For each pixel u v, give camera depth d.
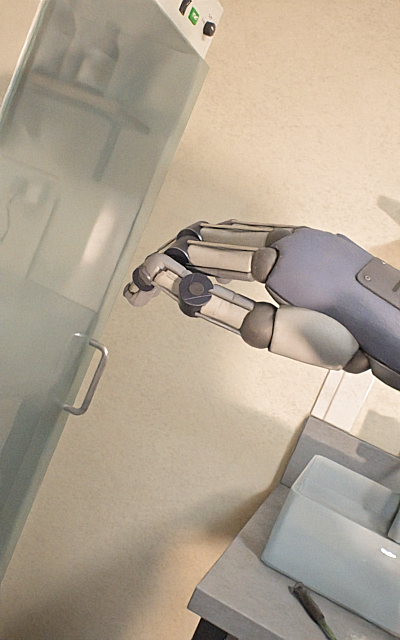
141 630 1.609
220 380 1.556
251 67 1.538
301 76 1.506
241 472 1.542
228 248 0.338
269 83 1.526
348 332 0.315
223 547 1.553
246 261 0.330
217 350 1.558
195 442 1.573
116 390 1.628
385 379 0.320
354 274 0.323
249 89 1.539
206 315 0.331
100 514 1.639
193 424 1.574
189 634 1.576
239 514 1.543
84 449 1.651
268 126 1.527
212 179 1.563
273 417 1.522
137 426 1.613
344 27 1.480
